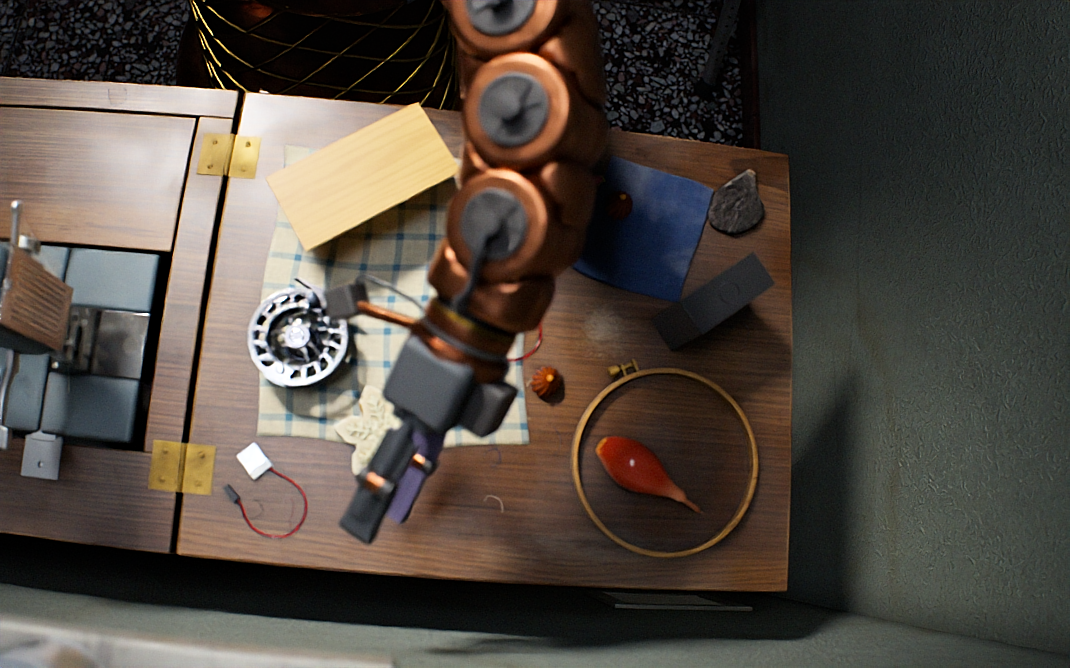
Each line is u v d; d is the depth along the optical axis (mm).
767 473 774
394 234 772
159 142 760
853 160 1227
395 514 602
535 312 519
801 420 1338
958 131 950
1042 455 760
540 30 472
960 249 936
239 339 733
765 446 779
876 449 1091
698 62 1726
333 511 714
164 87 772
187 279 737
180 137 764
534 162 482
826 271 1295
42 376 695
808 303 1353
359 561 708
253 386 727
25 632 407
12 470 680
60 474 686
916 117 1049
